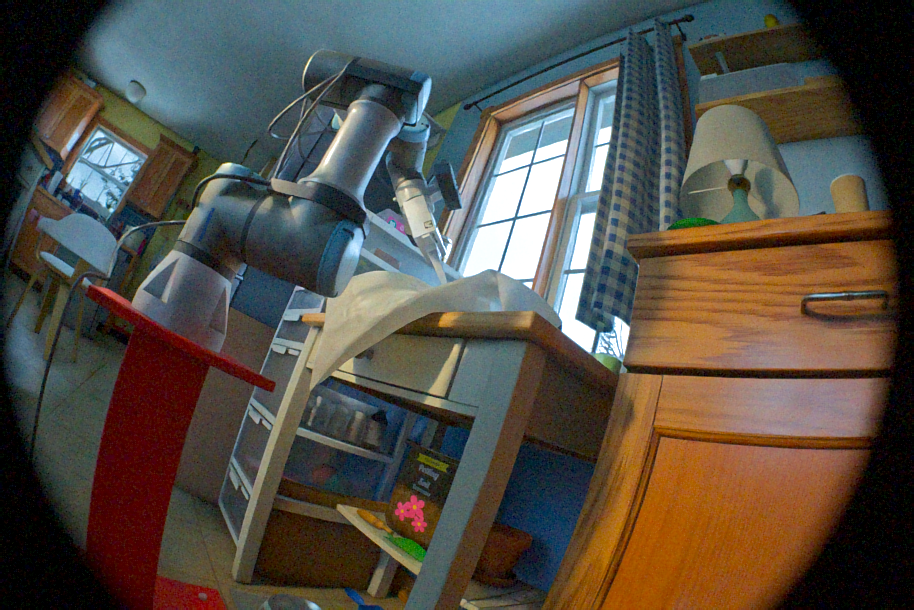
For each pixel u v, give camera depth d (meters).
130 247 3.093
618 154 0.976
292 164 1.736
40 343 1.294
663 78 0.969
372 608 0.799
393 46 2.091
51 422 0.752
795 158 0.686
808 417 0.246
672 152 0.865
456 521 0.379
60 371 1.210
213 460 1.113
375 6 1.814
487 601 0.552
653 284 0.453
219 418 1.150
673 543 0.299
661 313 0.429
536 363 0.441
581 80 1.535
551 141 2.490
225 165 0.416
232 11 1.948
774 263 0.335
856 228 0.246
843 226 0.260
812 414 0.244
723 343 0.354
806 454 0.237
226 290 0.415
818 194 0.613
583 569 0.343
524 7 1.592
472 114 2.161
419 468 0.890
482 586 0.626
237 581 0.679
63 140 2.554
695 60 0.960
